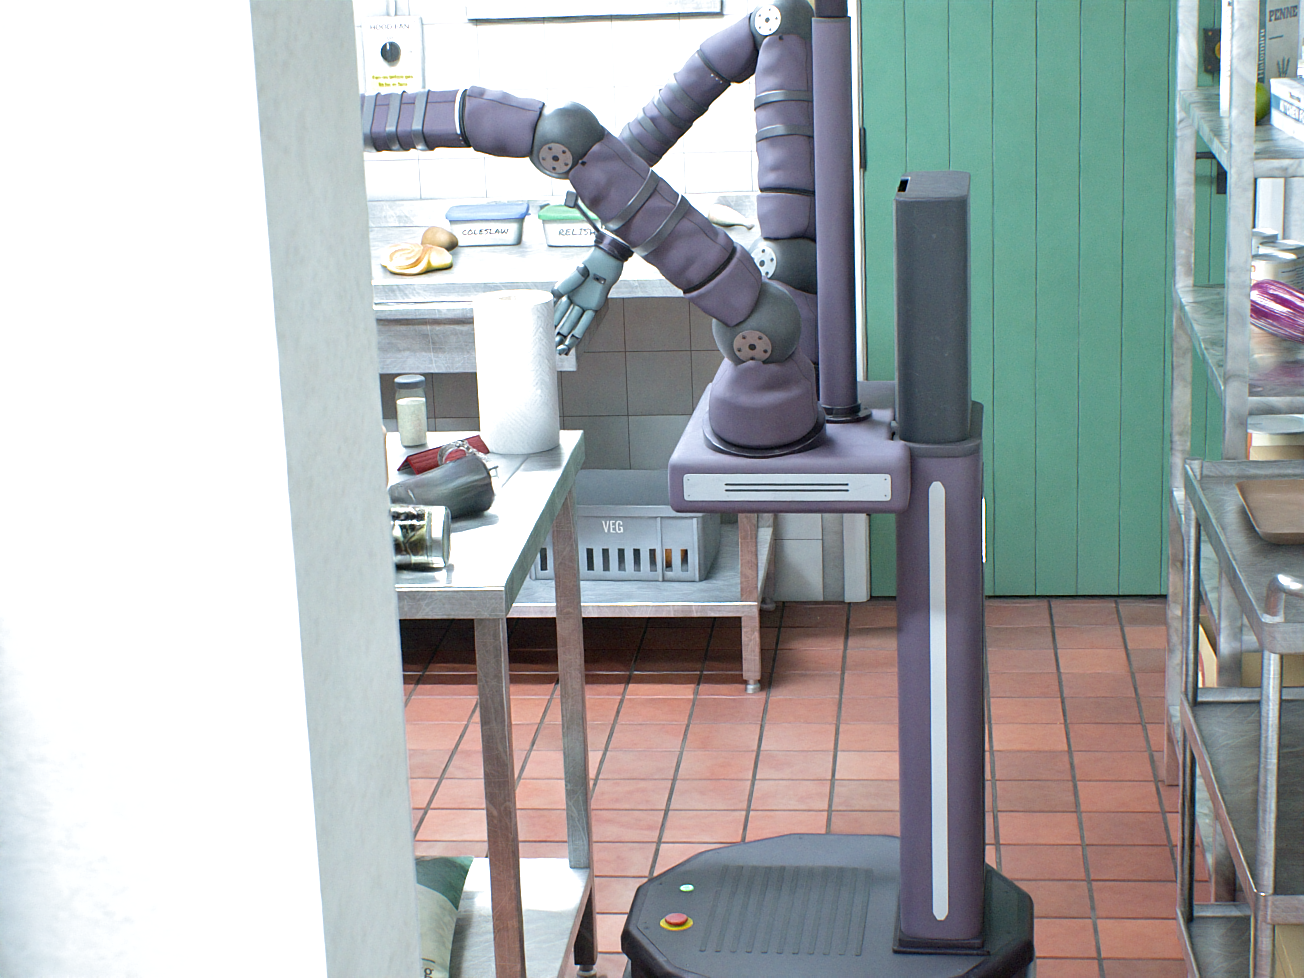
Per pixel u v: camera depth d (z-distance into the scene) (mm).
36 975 1228
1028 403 5834
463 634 5880
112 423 1147
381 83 5742
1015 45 5619
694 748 5137
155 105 1105
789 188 3697
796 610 5950
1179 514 4554
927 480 3459
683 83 3807
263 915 1206
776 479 3389
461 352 5266
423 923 3732
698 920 3776
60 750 1194
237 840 1197
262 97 1109
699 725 5259
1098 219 5703
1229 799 3499
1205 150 5636
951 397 3439
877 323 5821
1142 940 4227
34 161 1118
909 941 3645
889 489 3371
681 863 3977
